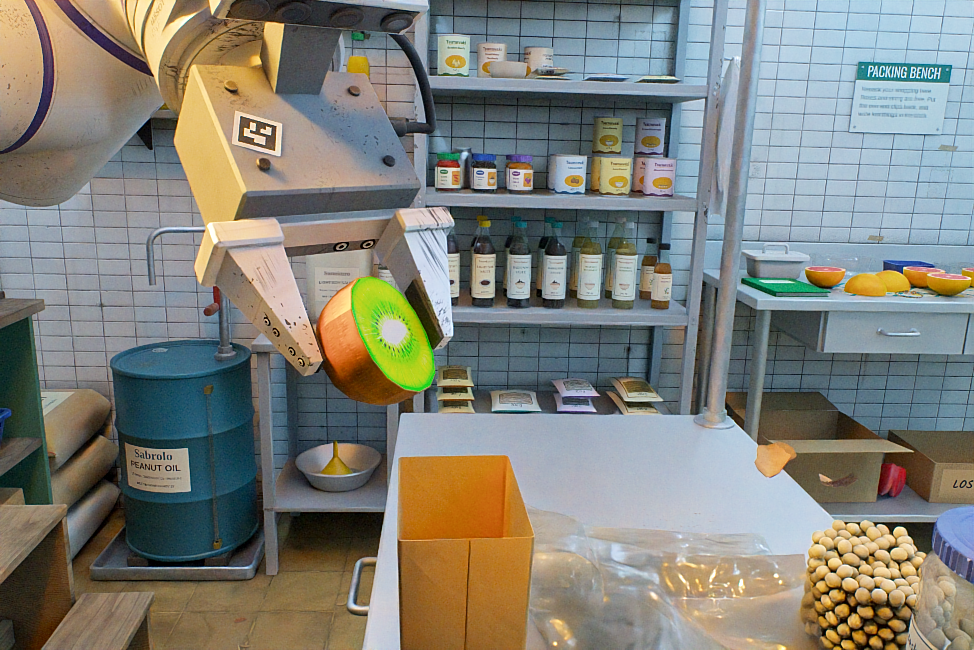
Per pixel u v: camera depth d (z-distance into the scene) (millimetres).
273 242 323
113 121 459
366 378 311
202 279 326
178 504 2198
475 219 2471
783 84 2420
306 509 2224
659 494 926
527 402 2355
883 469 2368
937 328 2112
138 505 2224
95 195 2395
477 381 2599
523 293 2213
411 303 363
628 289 2225
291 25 333
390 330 329
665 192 2155
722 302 1120
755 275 2359
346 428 2615
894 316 2098
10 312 1841
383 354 315
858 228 2541
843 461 2298
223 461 2241
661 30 2364
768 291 2109
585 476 970
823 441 2255
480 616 492
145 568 2212
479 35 2341
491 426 1131
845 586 616
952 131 2481
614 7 2342
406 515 608
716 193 2157
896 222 2542
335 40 349
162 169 2387
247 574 2231
